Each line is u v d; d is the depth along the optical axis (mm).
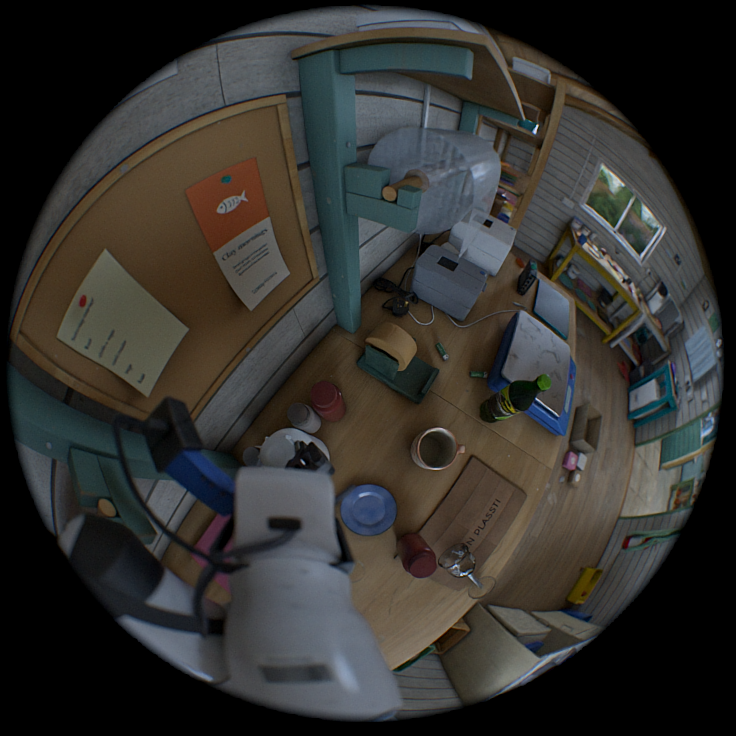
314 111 139
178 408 119
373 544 373
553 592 608
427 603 290
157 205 103
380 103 202
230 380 358
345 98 123
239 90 67
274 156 171
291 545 102
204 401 298
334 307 531
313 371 545
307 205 283
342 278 415
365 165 210
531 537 948
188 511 373
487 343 579
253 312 313
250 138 129
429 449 458
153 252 130
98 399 117
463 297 530
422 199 513
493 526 369
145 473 172
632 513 682
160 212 111
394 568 344
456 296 543
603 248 1294
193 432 120
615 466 1038
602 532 756
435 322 607
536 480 409
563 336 587
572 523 916
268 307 337
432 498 416
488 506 393
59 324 50
